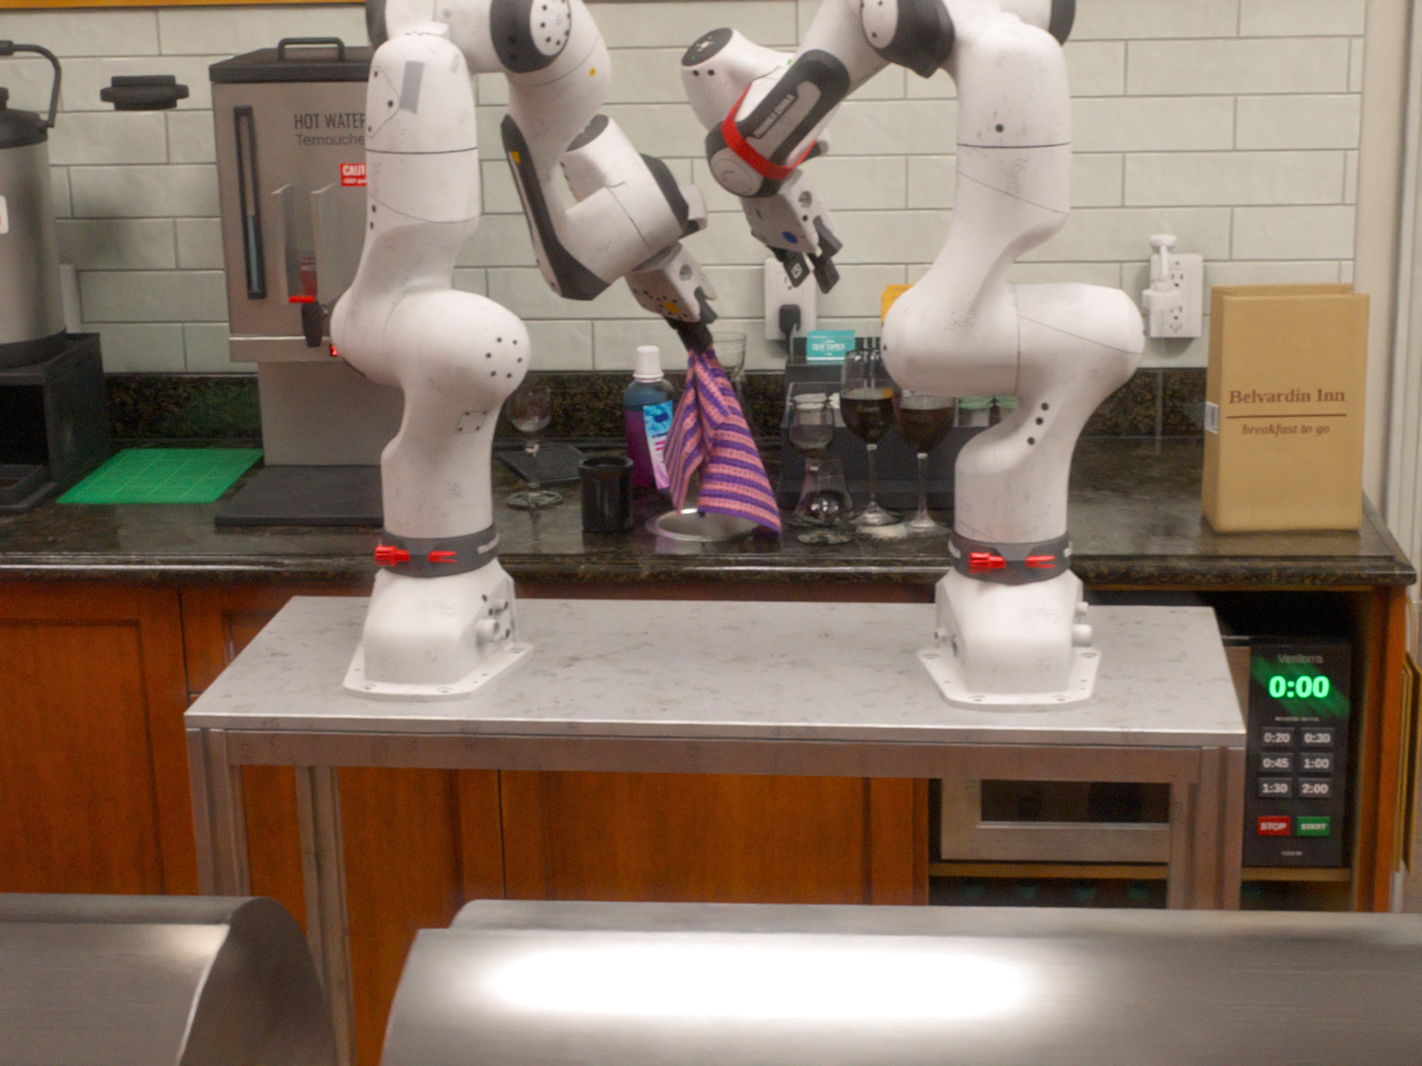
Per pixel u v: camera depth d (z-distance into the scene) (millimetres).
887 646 2580
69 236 3660
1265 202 3498
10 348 3413
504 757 2408
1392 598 3014
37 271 3423
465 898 3228
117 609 3159
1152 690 2430
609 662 2551
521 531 3185
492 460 3555
